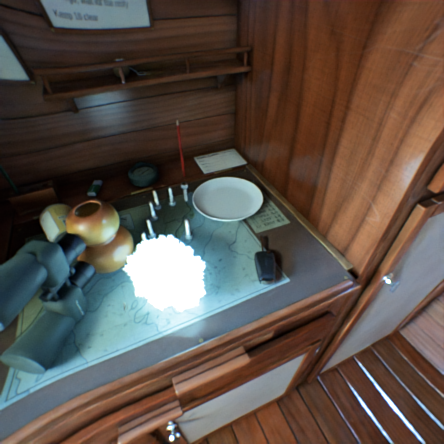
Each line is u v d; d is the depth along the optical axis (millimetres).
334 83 491
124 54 668
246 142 881
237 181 791
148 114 789
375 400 1143
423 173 413
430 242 600
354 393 1166
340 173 547
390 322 1033
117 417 497
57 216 591
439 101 352
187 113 835
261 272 551
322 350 901
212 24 705
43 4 573
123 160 846
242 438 1052
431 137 369
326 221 630
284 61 598
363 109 453
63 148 750
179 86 775
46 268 390
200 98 822
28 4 574
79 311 476
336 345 848
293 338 607
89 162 806
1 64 599
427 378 1211
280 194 776
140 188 802
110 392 395
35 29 590
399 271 640
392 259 551
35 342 406
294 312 491
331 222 615
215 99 843
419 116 375
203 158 921
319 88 529
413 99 376
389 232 503
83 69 574
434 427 1108
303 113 594
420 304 1036
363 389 1172
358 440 1057
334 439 1052
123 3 607
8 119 659
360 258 564
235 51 680
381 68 404
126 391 416
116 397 413
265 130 756
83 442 482
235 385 660
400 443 1064
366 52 418
